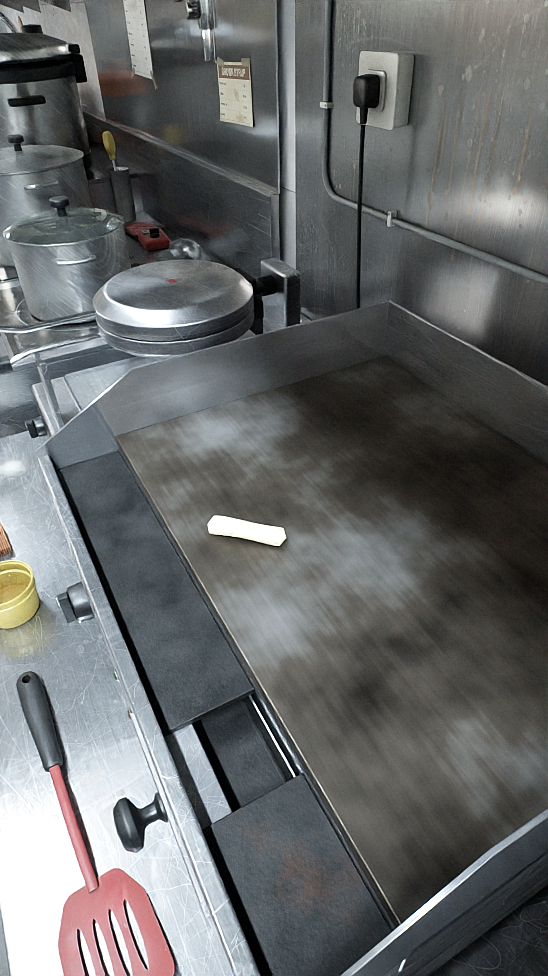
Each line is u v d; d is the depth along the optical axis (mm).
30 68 1451
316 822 364
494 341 733
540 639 438
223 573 498
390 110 726
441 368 694
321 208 972
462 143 679
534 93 583
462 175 694
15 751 591
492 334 732
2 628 706
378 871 325
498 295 704
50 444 630
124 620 488
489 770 365
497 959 452
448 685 411
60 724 611
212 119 1203
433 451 621
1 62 1420
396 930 265
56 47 1485
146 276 833
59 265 1024
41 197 1302
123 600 505
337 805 352
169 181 1481
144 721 395
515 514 542
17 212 1306
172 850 517
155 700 431
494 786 358
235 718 456
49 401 825
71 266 1060
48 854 518
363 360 776
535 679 412
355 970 264
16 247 1059
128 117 1656
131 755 584
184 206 1445
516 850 286
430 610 461
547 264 632
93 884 493
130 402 648
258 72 996
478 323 747
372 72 728
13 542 822
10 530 841
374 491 574
